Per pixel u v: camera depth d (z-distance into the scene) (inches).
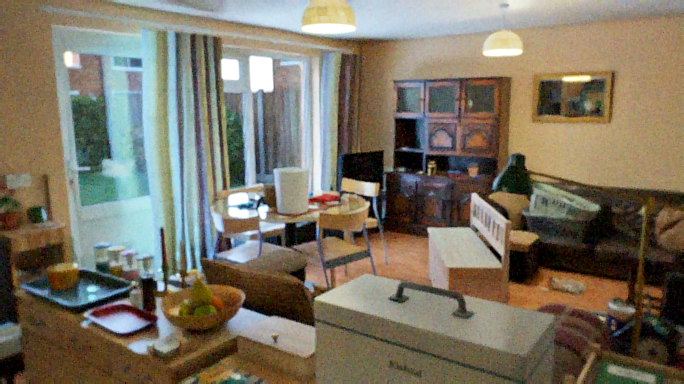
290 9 167.08
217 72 177.73
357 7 164.54
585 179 206.21
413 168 250.27
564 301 154.80
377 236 232.92
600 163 202.16
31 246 129.49
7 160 134.41
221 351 63.06
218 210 147.72
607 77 195.43
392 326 40.15
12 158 135.33
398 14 177.89
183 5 159.08
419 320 39.96
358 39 244.95
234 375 56.05
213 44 176.39
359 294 45.54
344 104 240.24
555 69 207.01
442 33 226.45
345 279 175.82
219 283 85.87
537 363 36.88
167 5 158.89
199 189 179.78
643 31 187.56
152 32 158.37
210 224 179.37
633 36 189.62
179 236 174.40
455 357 37.24
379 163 236.02
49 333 75.17
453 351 37.27
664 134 188.23
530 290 164.13
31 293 78.29
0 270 122.76
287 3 157.22
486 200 211.95
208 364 61.54
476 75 226.46
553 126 210.53
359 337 42.26
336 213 142.39
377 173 235.91
